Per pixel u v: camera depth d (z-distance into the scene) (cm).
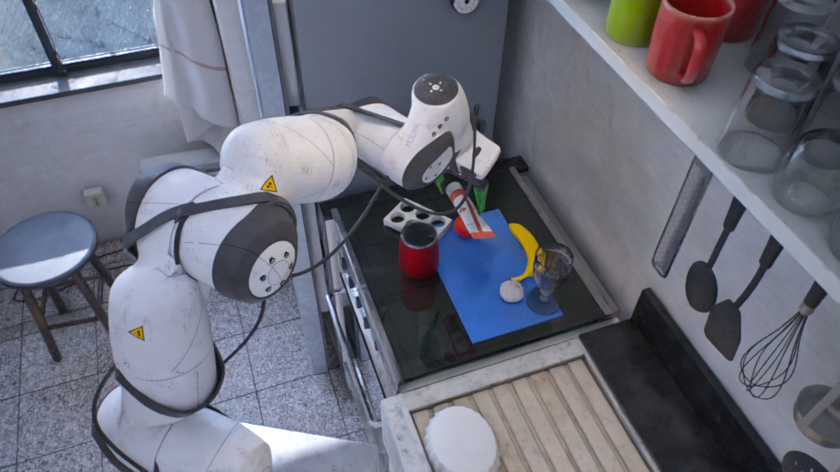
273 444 126.3
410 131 103.3
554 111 159.3
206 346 78.3
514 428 129.9
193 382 78.3
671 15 77.9
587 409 132.8
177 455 85.3
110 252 270.8
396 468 134.0
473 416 128.3
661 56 81.6
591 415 132.0
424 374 140.2
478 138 115.2
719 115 79.4
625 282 147.5
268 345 242.4
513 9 166.8
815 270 65.2
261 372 234.9
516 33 168.4
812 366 101.4
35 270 206.7
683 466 122.8
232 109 219.0
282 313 251.9
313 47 139.6
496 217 163.2
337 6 135.0
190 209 72.5
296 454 125.0
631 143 132.3
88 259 211.2
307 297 196.8
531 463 125.2
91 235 216.6
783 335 105.5
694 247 121.5
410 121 103.4
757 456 115.4
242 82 207.4
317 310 202.6
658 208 129.1
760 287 107.8
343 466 123.6
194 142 256.3
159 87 236.1
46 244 214.1
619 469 124.7
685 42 78.6
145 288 71.6
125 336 72.3
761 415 115.1
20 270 206.6
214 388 83.6
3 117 224.0
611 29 89.5
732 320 94.9
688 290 102.9
